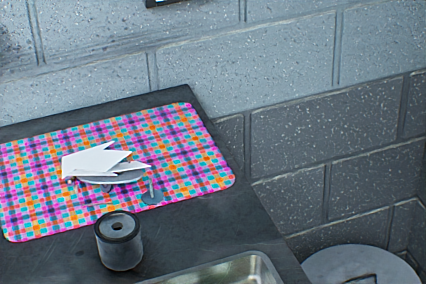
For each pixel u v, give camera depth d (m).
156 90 1.503
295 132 1.690
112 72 1.441
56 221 1.200
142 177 1.279
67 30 1.357
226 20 1.462
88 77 1.429
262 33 1.508
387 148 1.825
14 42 1.334
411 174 1.911
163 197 1.232
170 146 1.343
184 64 1.486
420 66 1.707
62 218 1.205
